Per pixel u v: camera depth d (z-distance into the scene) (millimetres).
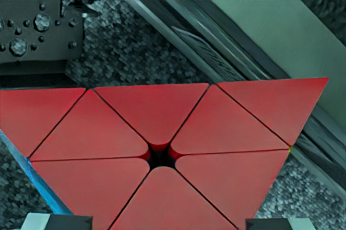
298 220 220
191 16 355
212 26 342
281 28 317
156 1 392
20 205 440
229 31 326
